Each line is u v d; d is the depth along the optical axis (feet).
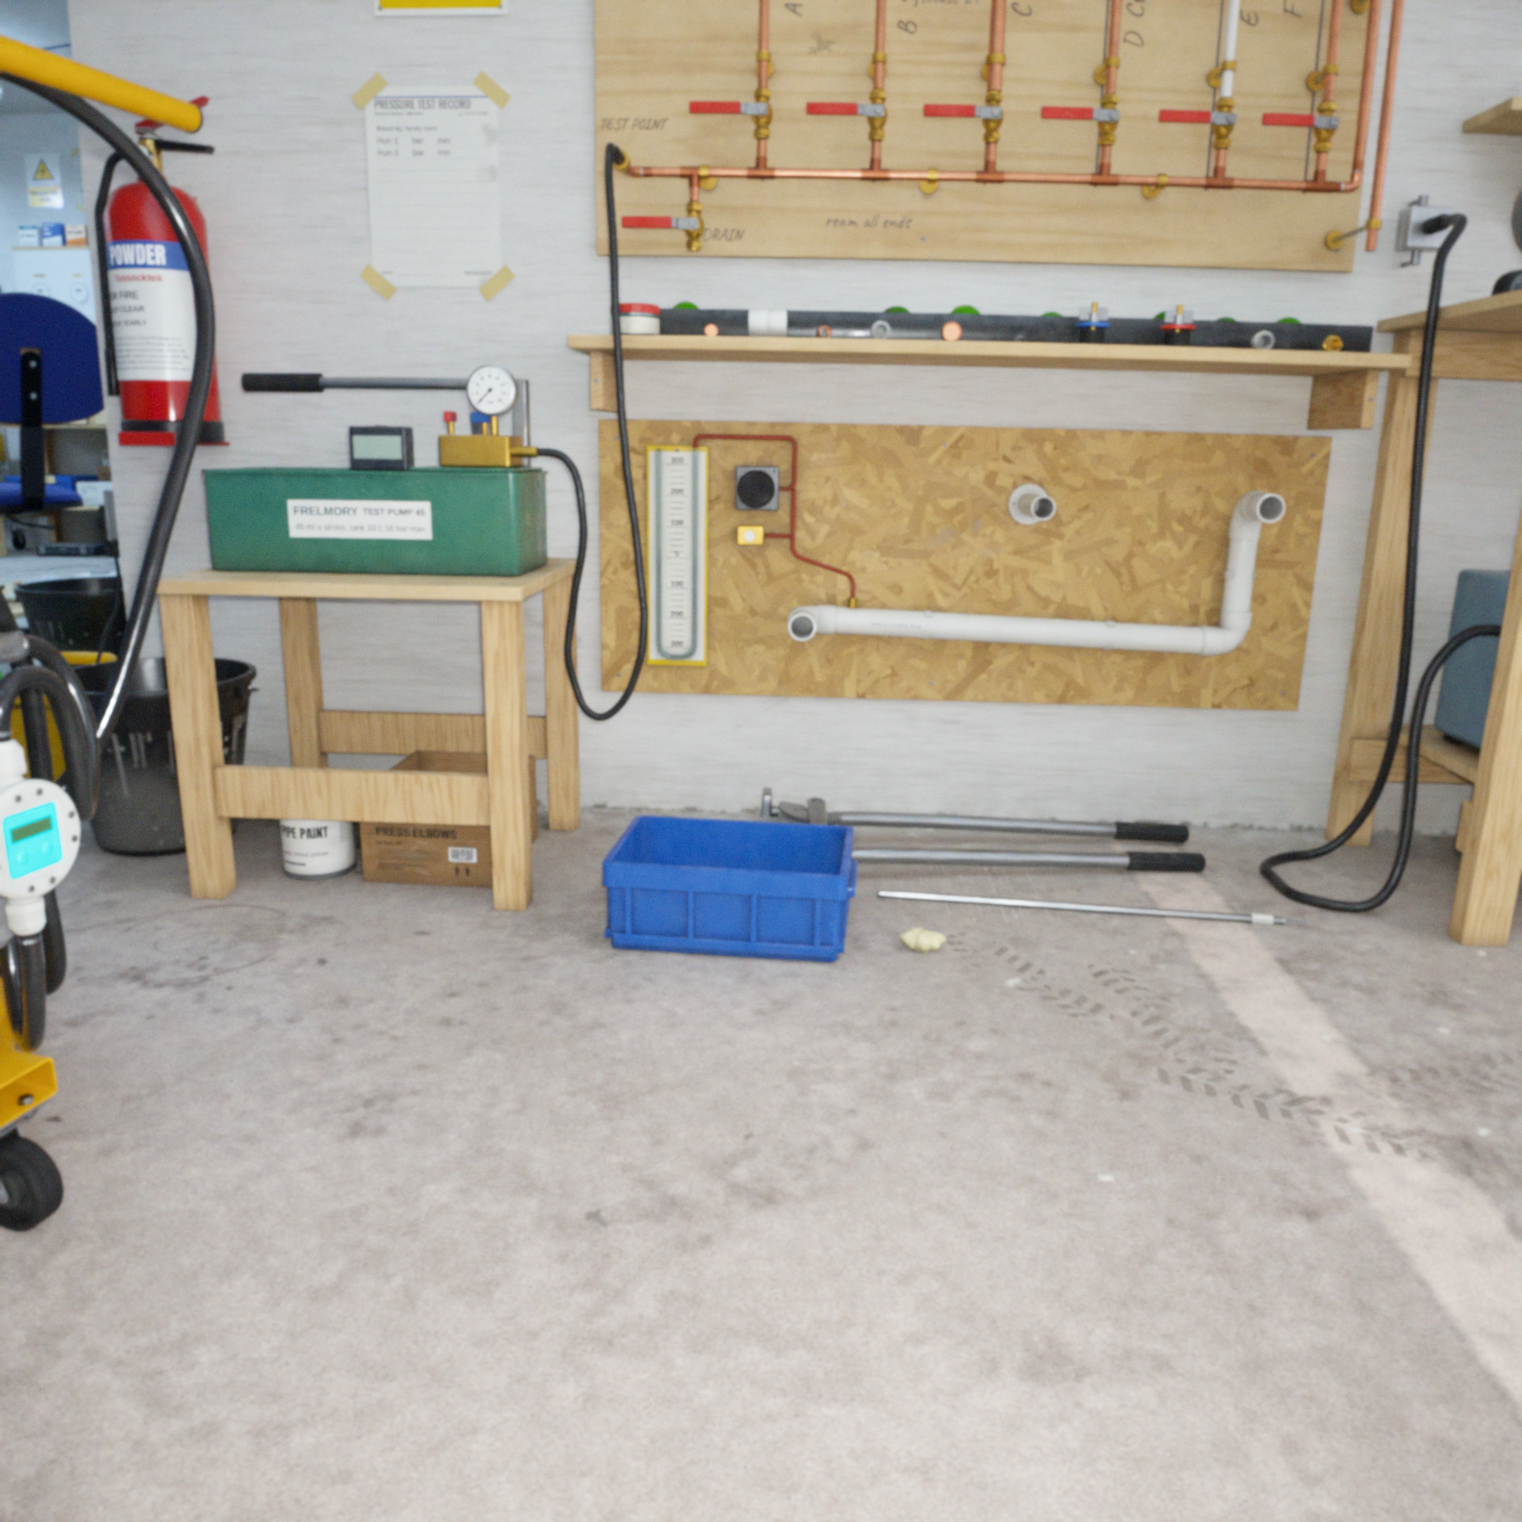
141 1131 3.588
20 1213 3.113
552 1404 2.601
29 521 22.091
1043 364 5.843
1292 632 6.383
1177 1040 4.304
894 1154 3.577
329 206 6.078
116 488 6.495
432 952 4.923
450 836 5.590
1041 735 6.645
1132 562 6.324
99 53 5.924
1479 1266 3.089
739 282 6.098
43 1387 2.588
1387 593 6.148
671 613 6.466
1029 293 6.055
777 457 6.259
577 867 5.950
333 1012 4.384
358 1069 3.989
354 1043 4.162
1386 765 5.978
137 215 5.601
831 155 5.871
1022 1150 3.607
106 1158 3.445
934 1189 3.408
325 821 5.647
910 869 6.020
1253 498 5.858
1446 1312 2.918
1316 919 5.458
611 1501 2.358
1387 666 6.246
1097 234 5.915
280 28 5.866
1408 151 5.804
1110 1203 3.353
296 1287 2.942
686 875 4.839
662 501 6.314
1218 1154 3.597
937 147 5.842
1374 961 5.007
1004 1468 2.454
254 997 4.483
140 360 5.772
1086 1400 2.639
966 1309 2.925
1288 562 6.289
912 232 5.949
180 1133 3.586
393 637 6.649
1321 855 6.204
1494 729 4.973
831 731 6.687
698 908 4.894
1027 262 5.981
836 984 4.712
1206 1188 3.427
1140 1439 2.531
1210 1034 4.352
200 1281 2.949
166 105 2.974
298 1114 3.710
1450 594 6.353
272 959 4.816
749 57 5.770
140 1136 3.562
